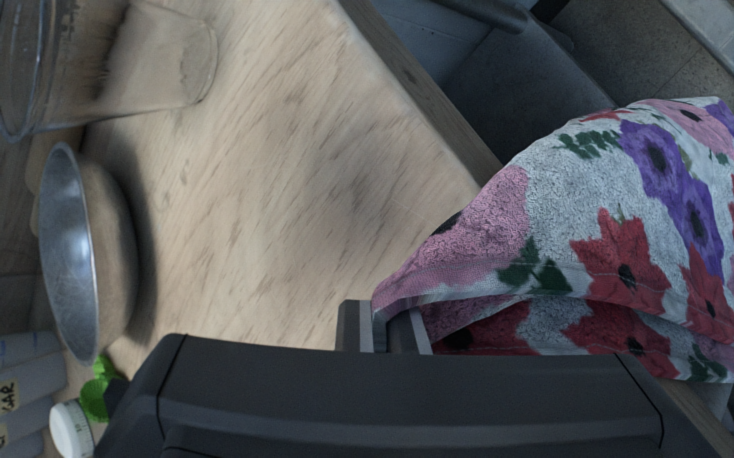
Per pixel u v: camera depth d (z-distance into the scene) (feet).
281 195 0.910
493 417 0.284
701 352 0.886
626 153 0.921
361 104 0.842
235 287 0.970
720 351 0.928
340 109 0.857
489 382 0.316
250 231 0.944
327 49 0.863
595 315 0.747
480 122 3.188
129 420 0.204
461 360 0.334
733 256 1.152
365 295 0.857
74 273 1.133
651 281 0.810
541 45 3.052
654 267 0.836
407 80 0.865
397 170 0.825
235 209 0.957
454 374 0.317
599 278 0.714
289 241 0.908
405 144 0.818
